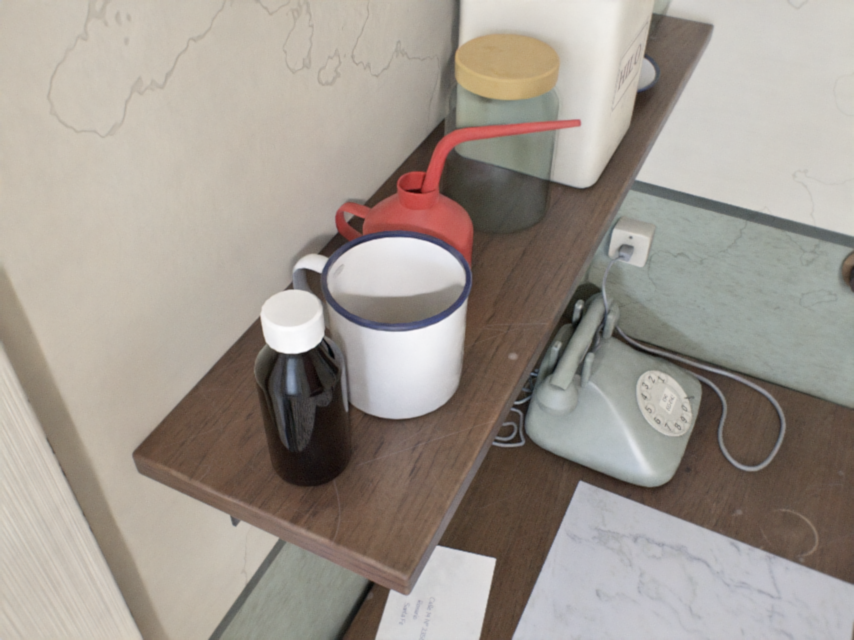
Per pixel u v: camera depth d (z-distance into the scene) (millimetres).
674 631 924
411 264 515
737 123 1009
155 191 429
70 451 431
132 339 449
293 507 452
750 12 924
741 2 922
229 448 481
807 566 987
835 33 899
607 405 1062
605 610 941
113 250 414
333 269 484
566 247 620
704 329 1223
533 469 1085
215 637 659
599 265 1235
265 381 519
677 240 1149
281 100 509
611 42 590
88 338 417
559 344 1054
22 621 410
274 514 449
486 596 953
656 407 1079
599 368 1079
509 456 1100
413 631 922
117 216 409
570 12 585
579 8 580
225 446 482
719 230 1110
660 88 801
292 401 508
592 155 653
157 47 398
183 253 467
